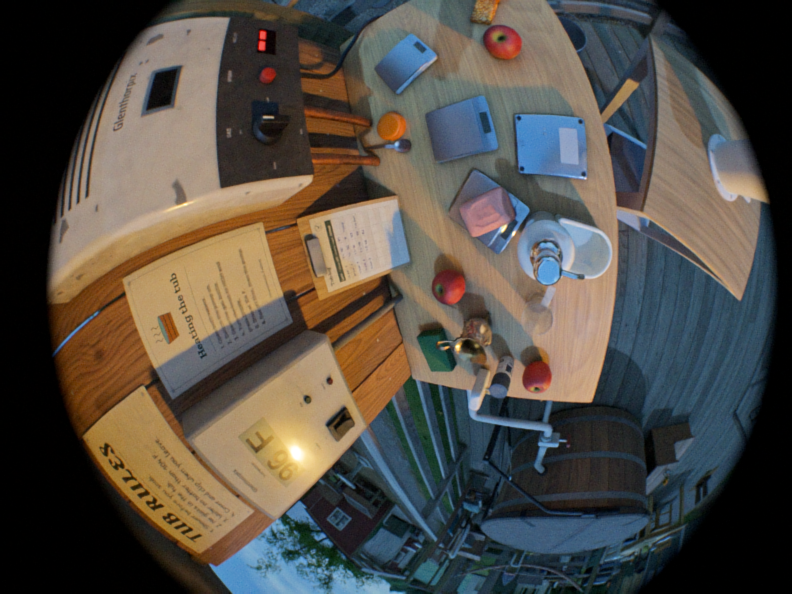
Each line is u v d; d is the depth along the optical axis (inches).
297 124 8.89
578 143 9.92
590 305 13.65
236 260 10.84
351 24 39.20
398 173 18.23
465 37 10.32
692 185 5.38
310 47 12.38
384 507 197.07
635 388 37.36
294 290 14.60
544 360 17.20
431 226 18.57
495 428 48.35
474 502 77.78
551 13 5.82
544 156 11.54
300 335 14.12
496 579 76.12
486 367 20.73
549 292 15.24
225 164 6.22
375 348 21.73
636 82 7.64
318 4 37.49
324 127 15.78
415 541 213.46
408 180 18.02
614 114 23.25
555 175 11.68
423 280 20.97
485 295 18.25
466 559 89.88
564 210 12.67
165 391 6.21
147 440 3.98
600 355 14.12
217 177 6.11
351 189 19.02
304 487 10.36
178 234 7.03
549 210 13.26
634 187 21.76
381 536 225.91
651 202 8.31
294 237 14.51
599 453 31.96
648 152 7.73
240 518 7.31
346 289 17.51
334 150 17.01
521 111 11.45
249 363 11.40
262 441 8.85
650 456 34.63
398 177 18.38
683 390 26.36
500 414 52.00
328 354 13.49
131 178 2.64
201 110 4.54
